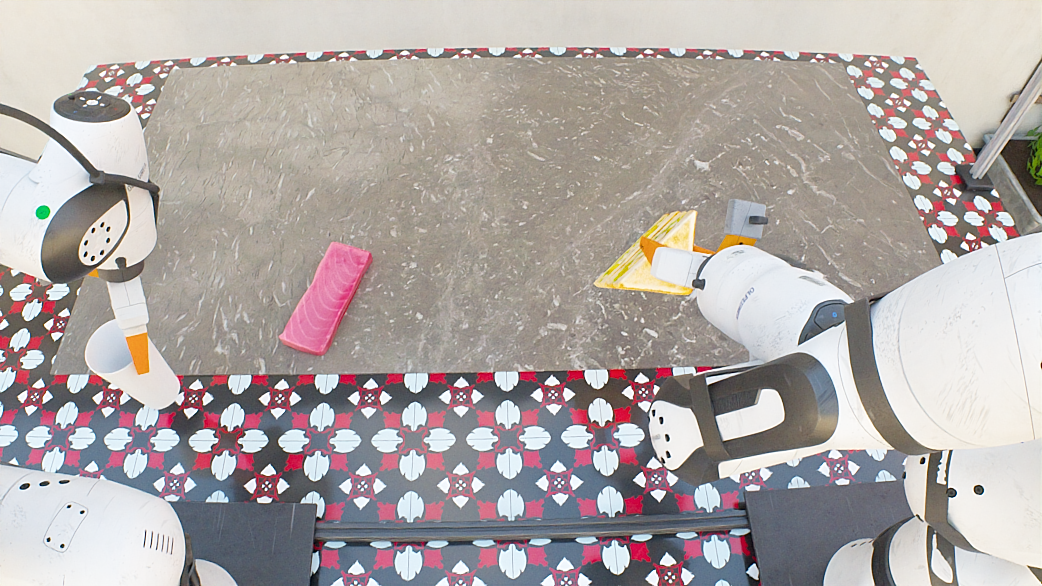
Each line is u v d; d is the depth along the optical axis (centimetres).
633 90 137.7
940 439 37.3
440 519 87.7
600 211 118.4
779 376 44.6
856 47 184.1
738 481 91.1
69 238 54.4
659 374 100.6
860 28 178.9
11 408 94.6
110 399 96.2
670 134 130.2
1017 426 31.8
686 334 104.3
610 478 91.3
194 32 168.2
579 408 97.2
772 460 59.0
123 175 58.5
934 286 35.8
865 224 118.0
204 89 136.8
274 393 97.6
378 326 104.2
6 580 44.4
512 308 106.6
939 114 137.2
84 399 96.0
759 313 56.9
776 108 135.7
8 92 176.0
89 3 157.8
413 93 136.0
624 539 86.5
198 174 122.5
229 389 97.8
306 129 129.6
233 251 112.2
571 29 176.3
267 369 99.5
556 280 109.8
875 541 73.9
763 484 90.8
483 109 133.4
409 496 89.4
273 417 95.4
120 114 58.7
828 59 146.7
